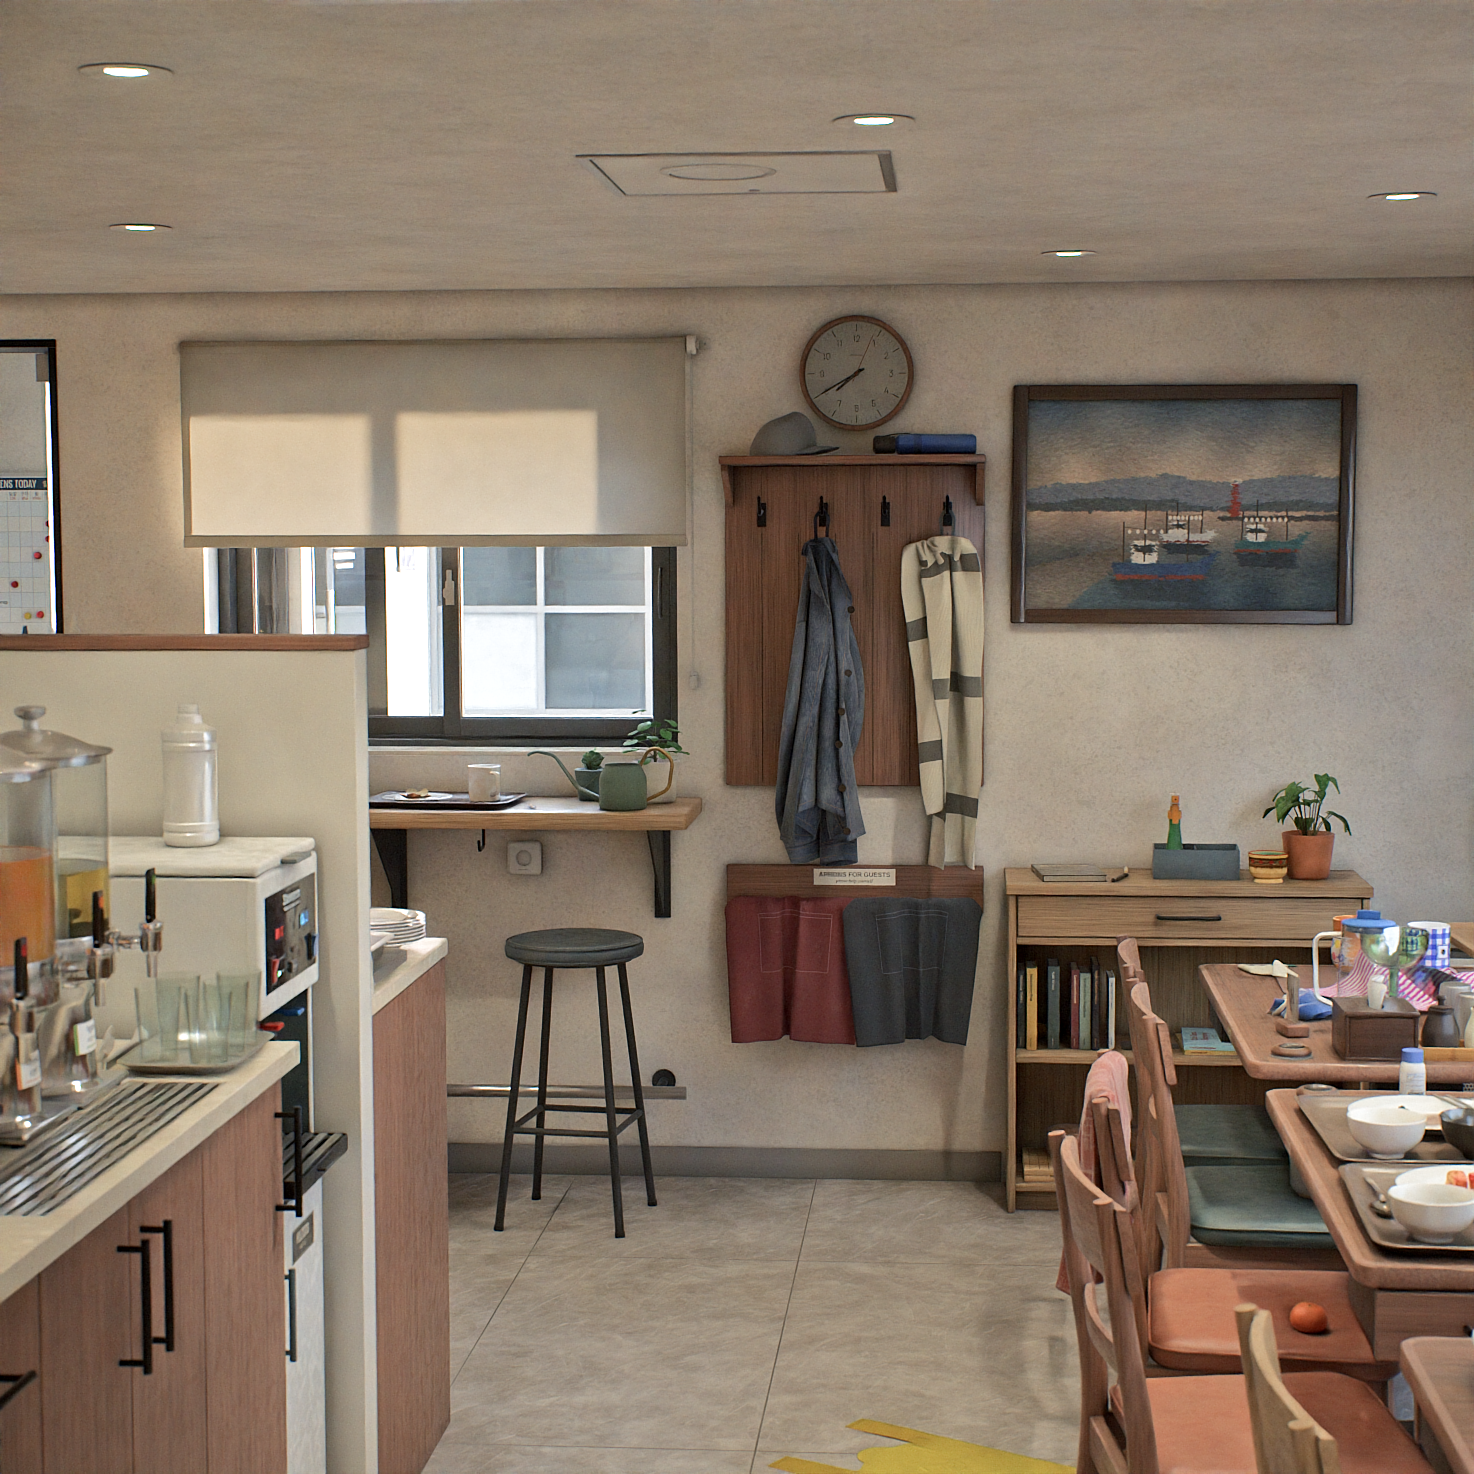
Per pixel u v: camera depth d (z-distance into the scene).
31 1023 2.855
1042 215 4.947
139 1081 3.427
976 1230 6.066
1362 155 4.173
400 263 5.794
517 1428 4.751
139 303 6.522
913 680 6.416
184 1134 3.141
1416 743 6.346
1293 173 4.380
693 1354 5.168
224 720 4.031
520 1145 6.605
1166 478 6.337
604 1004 6.029
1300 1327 3.791
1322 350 6.290
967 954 6.382
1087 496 6.356
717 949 6.530
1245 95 3.582
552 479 6.406
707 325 6.408
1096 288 6.323
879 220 5.013
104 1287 2.930
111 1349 2.956
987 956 6.475
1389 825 6.367
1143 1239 4.126
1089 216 4.967
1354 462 6.282
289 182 4.437
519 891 6.561
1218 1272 4.107
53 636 4.040
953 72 3.385
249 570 6.725
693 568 6.429
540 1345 5.229
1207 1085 6.445
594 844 6.535
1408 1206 3.227
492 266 5.866
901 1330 5.316
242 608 6.734
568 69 3.351
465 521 6.432
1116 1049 6.255
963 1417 4.799
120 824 4.058
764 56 3.263
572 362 6.380
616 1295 5.565
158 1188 3.124
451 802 6.218
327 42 3.162
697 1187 6.469
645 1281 5.667
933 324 6.362
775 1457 4.597
